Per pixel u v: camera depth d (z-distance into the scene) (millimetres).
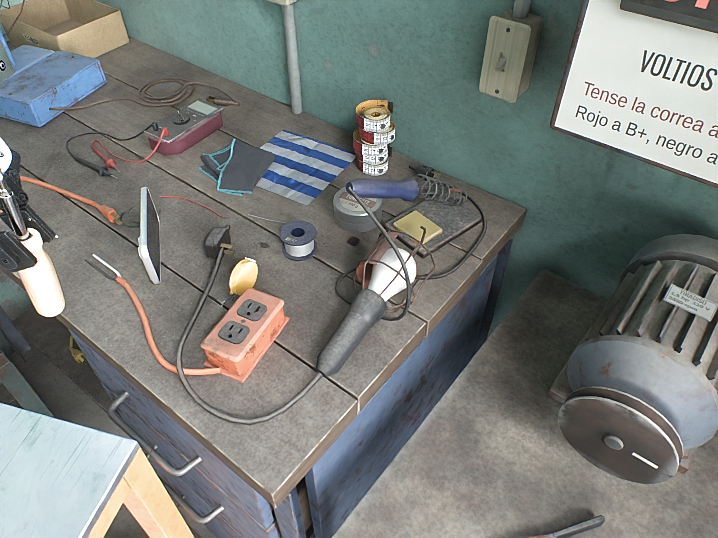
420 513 658
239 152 991
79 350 1565
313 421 653
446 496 671
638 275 704
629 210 808
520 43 720
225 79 1219
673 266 673
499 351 816
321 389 682
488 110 860
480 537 639
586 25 507
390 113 989
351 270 813
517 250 986
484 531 644
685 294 633
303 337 737
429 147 978
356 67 978
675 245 699
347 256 840
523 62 735
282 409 652
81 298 786
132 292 783
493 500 668
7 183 504
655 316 628
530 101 807
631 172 773
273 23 1044
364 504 666
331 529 836
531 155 858
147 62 1276
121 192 950
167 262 834
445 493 674
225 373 694
